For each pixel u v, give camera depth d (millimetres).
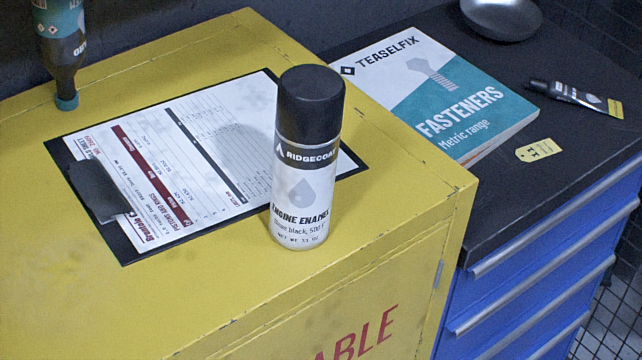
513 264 1391
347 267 992
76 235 965
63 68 1055
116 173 1035
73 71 1074
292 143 878
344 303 1039
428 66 1445
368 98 1184
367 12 1556
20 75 1146
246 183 1041
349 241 993
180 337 878
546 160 1343
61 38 1023
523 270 1432
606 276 2491
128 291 915
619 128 1419
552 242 1457
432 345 1302
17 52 1121
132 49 1224
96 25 1185
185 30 1267
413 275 1118
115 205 986
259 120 1126
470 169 1313
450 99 1386
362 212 1028
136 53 1218
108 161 1049
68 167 1037
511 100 1398
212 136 1096
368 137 1125
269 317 943
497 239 1232
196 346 883
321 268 961
